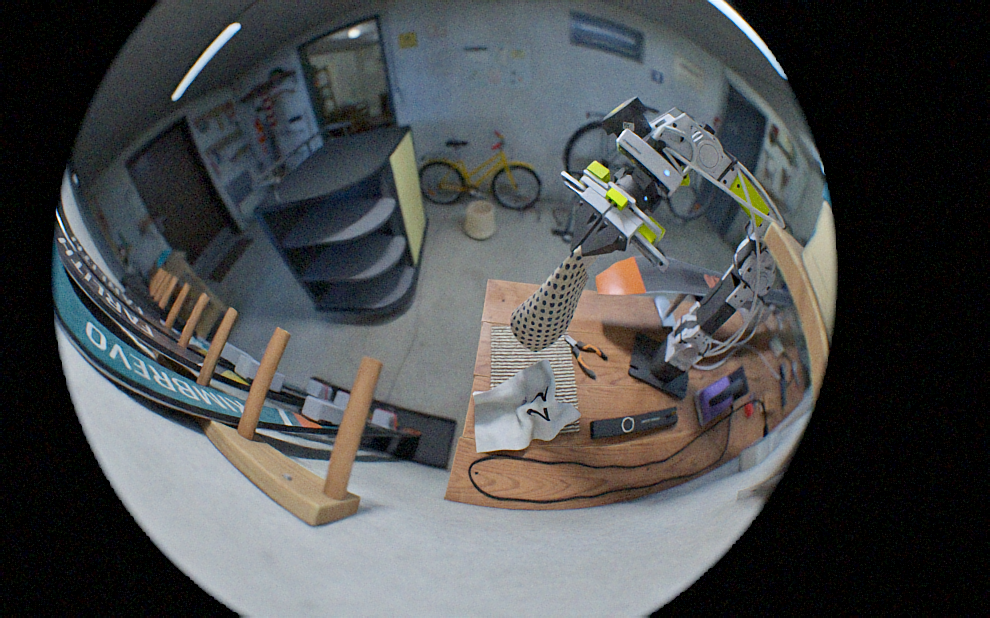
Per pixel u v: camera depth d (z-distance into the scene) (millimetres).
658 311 532
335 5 1011
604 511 224
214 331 1651
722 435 230
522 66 1508
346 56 3922
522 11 1116
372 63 4350
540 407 380
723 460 177
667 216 2038
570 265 297
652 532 79
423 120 2112
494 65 1563
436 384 1322
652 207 235
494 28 1303
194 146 1639
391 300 1514
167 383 118
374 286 1603
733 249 1659
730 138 1235
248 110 2125
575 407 425
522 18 1169
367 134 1460
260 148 2610
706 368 376
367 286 1609
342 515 137
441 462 1017
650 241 221
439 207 2489
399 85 1863
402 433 826
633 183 237
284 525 80
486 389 488
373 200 1284
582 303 600
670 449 290
